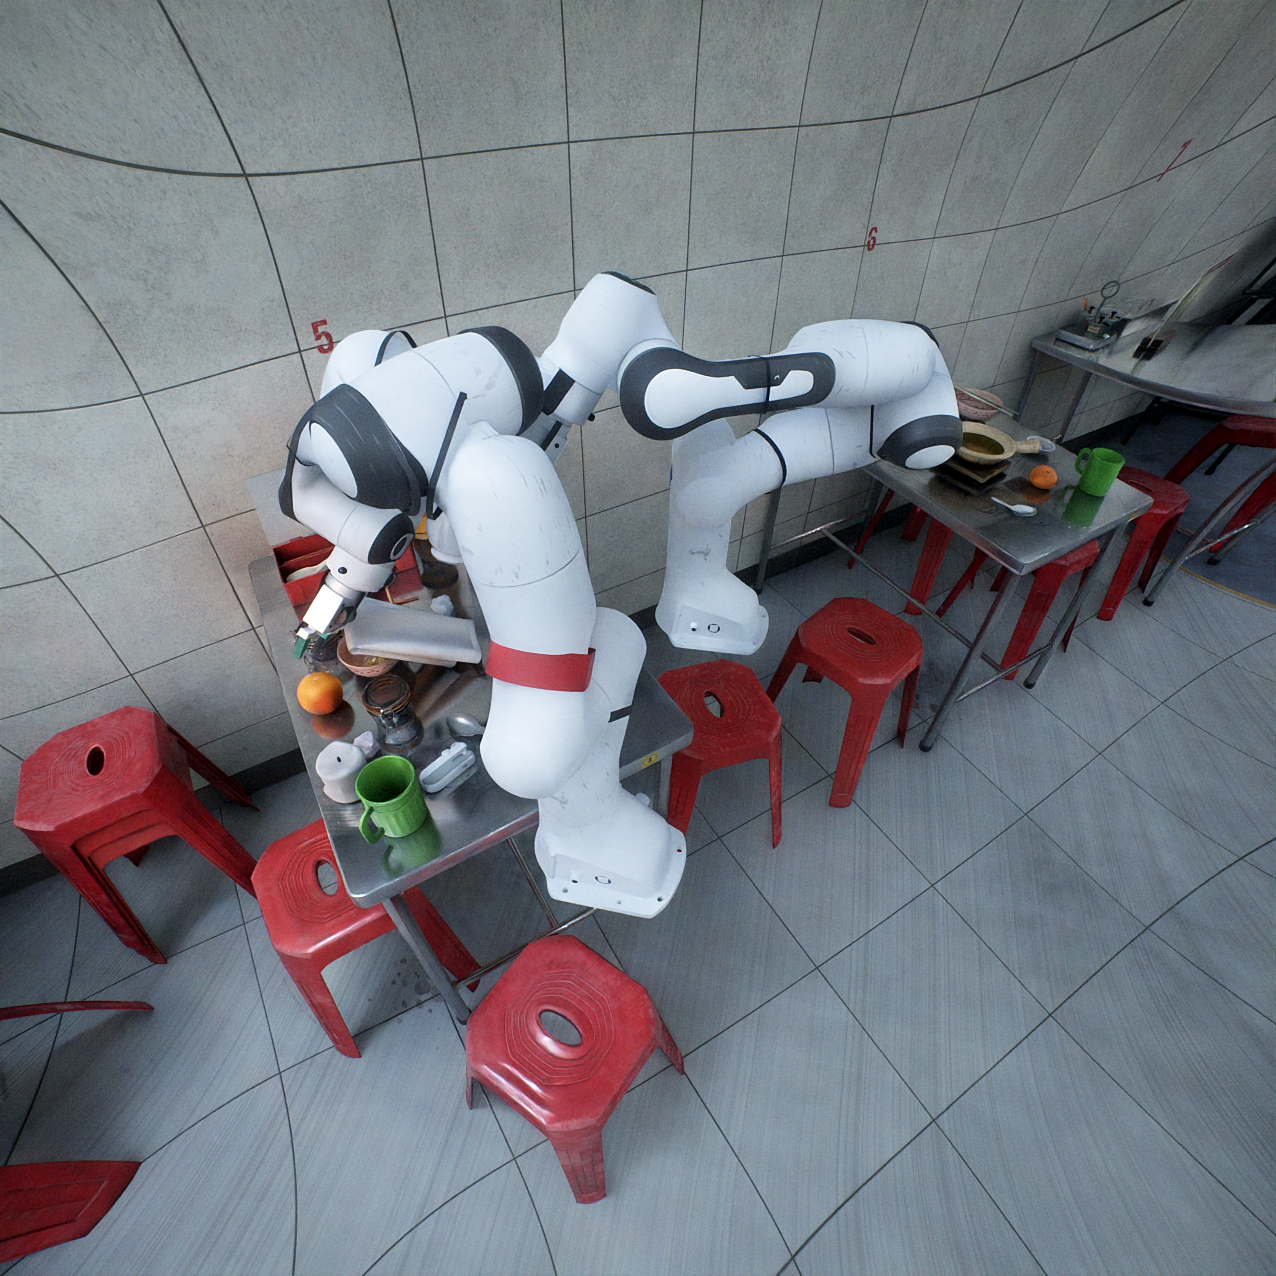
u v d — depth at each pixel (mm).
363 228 1179
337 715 1158
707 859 1771
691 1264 1184
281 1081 1386
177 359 1153
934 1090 1371
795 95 1421
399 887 961
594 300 762
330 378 610
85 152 981
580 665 650
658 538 2122
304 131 1049
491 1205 1239
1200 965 1558
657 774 1225
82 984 1531
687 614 1241
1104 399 3120
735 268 1644
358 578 999
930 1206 1244
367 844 987
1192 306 2962
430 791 1042
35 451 1133
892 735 2053
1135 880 1696
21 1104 1404
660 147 1352
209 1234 1244
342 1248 1211
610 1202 1242
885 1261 1198
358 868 960
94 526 1250
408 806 956
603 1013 1099
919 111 1611
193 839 1406
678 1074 1414
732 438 1086
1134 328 2464
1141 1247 1259
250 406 1278
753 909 1676
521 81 1152
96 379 1110
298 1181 1271
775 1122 1339
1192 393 2095
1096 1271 1232
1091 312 2399
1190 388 2110
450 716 1142
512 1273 1179
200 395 1213
